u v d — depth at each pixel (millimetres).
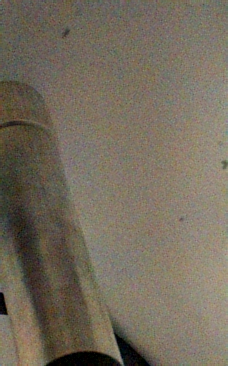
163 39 203
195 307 252
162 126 216
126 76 206
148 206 228
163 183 225
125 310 246
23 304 123
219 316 256
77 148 214
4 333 241
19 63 198
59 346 113
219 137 221
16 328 122
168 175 224
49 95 204
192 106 215
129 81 207
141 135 216
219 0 201
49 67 201
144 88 209
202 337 259
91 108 209
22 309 123
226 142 223
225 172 228
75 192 221
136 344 254
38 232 135
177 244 237
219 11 202
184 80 210
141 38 202
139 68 206
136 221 230
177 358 261
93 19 197
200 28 204
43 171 151
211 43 206
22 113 168
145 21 200
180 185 227
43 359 112
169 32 202
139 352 256
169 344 257
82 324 116
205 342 260
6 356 246
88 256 136
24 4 191
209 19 203
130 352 248
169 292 246
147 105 212
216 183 229
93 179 220
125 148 217
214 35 205
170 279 244
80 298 122
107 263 236
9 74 199
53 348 113
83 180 219
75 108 208
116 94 208
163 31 202
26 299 123
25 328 119
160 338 255
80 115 209
